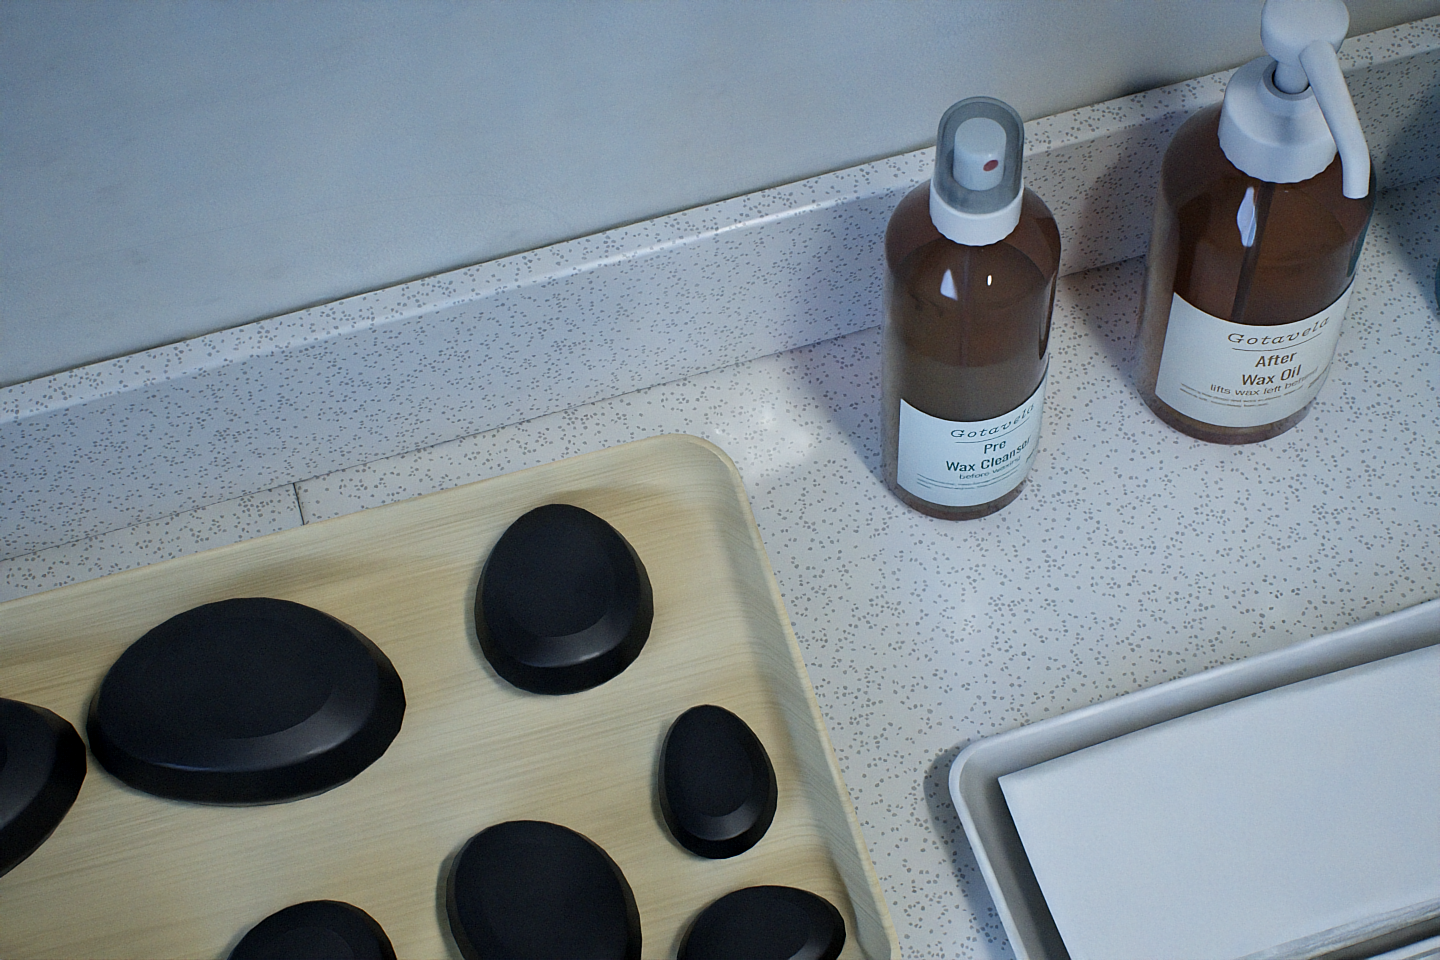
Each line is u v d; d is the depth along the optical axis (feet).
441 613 2.529
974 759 2.367
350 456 2.610
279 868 2.392
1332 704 2.383
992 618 2.515
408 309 2.451
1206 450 2.608
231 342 2.438
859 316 2.671
